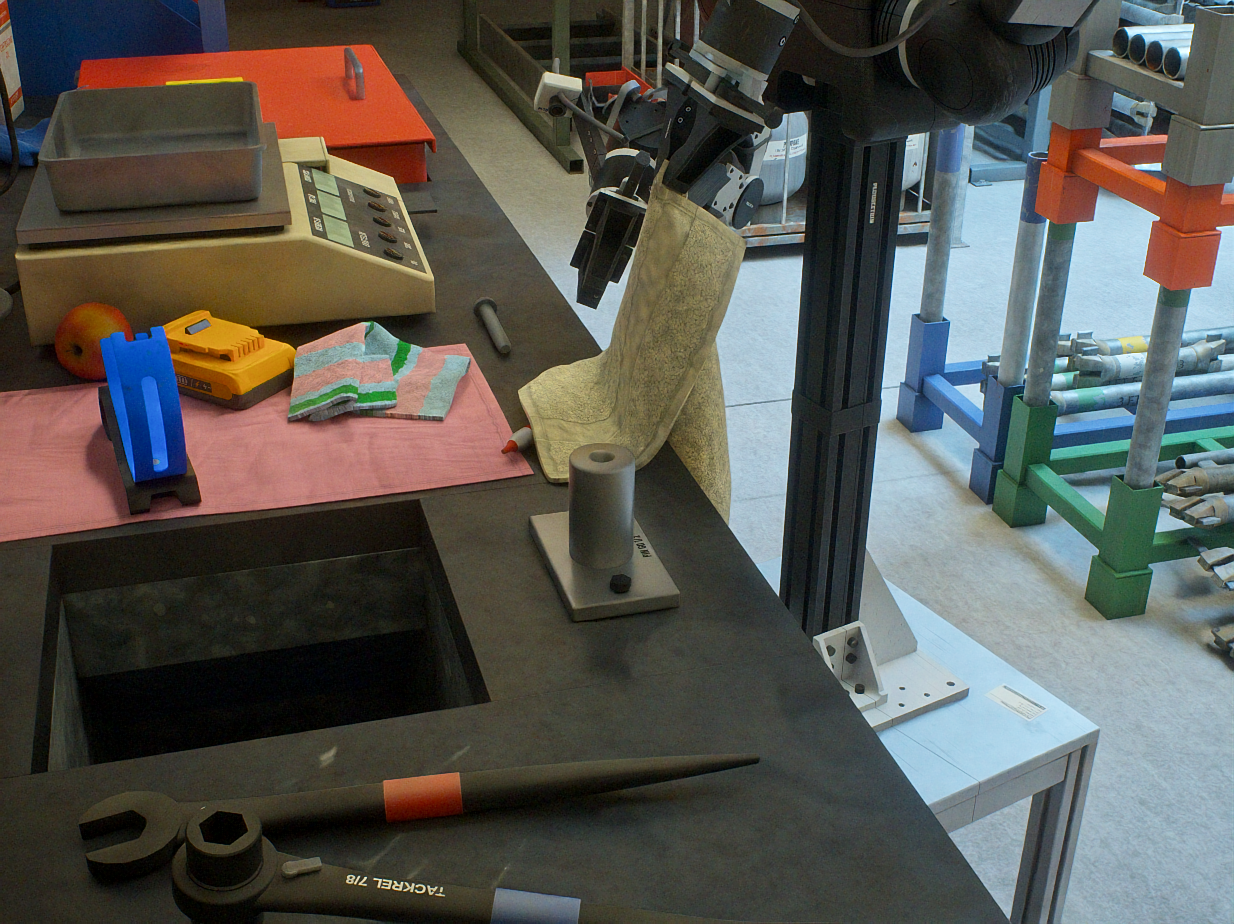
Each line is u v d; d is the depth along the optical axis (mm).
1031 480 2783
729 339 3673
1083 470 2853
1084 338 3073
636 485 1079
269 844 683
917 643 1623
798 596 1532
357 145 1709
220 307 1292
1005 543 2794
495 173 4940
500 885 715
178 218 1259
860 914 699
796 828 752
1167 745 2254
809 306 1409
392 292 1324
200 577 1040
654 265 1080
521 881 717
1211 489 2585
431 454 1118
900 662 1608
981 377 3219
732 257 1096
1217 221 2268
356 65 1883
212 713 1298
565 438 1125
